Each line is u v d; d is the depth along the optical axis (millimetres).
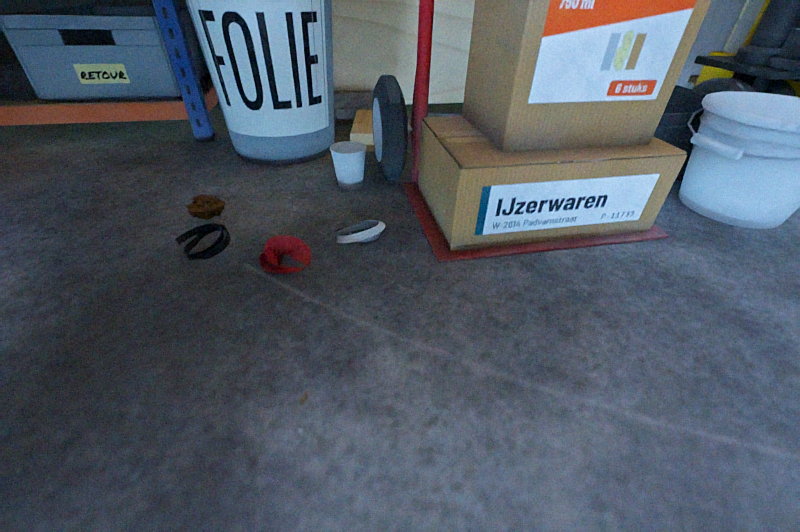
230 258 554
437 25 1028
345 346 425
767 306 496
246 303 478
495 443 338
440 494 303
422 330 447
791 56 753
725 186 641
